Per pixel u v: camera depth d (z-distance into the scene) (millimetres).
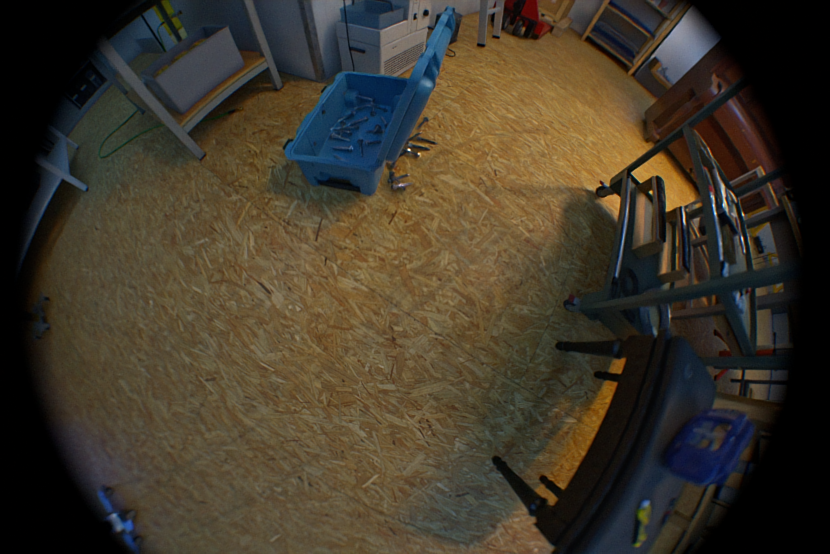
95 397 477
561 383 731
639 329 596
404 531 562
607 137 1107
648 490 213
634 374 376
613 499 231
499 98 1034
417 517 581
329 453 614
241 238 737
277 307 701
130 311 612
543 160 952
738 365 260
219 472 537
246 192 777
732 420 150
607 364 763
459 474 632
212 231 730
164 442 520
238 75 673
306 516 542
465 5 1254
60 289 531
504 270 802
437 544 553
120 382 534
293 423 624
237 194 772
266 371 652
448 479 625
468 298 767
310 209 784
